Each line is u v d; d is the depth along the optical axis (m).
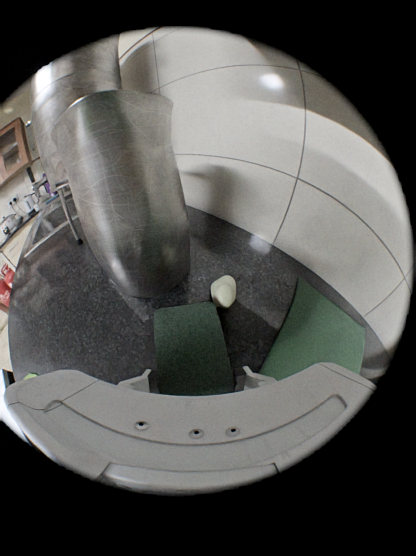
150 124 0.059
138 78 0.112
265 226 0.220
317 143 0.062
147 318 0.159
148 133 0.064
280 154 0.120
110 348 0.132
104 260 0.125
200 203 0.313
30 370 0.079
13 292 0.188
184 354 0.102
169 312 0.131
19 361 0.080
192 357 0.100
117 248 0.111
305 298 0.141
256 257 0.211
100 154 0.061
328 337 0.091
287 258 0.202
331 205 0.098
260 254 0.214
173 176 0.102
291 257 0.202
